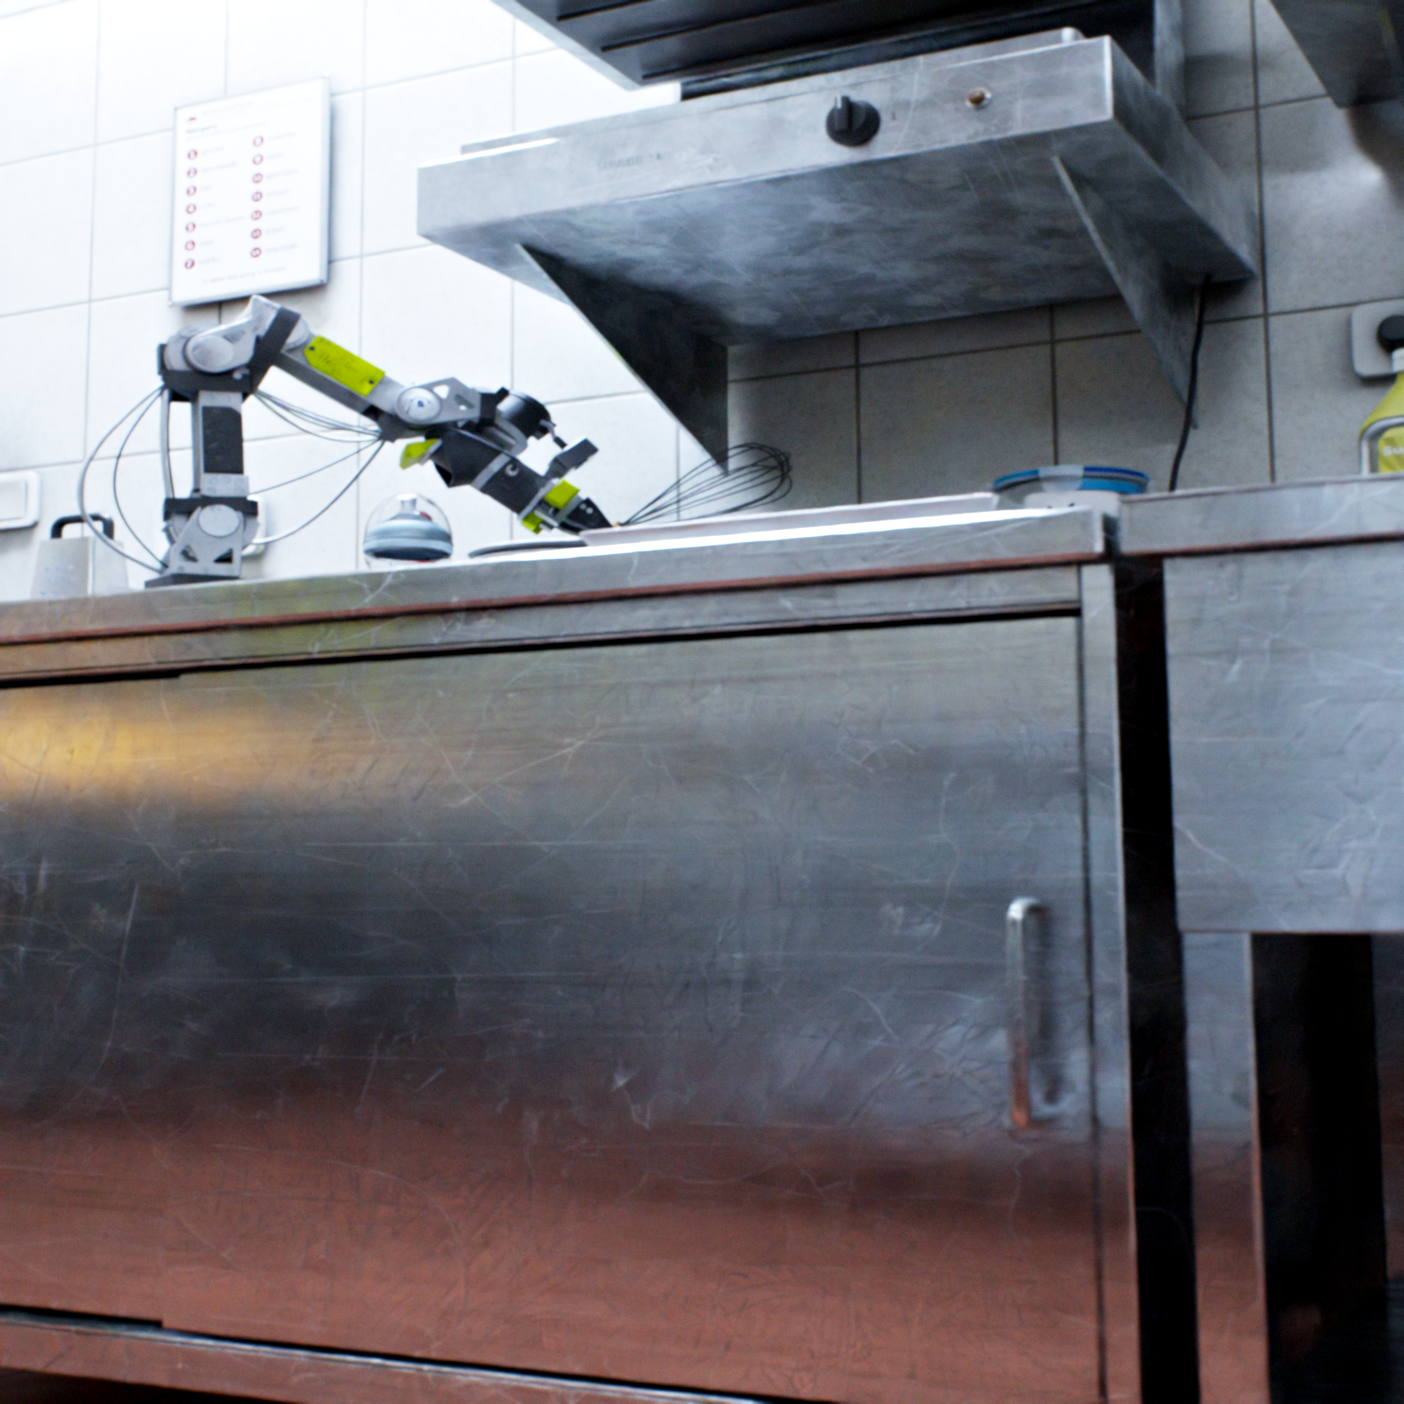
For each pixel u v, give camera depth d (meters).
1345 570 1.235
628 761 1.437
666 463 2.236
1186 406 1.890
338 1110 1.509
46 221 2.678
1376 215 1.934
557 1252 1.418
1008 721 1.320
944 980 1.319
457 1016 1.474
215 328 1.994
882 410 2.132
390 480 2.393
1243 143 1.998
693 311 2.065
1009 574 1.329
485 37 2.406
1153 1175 1.289
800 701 1.385
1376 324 1.899
